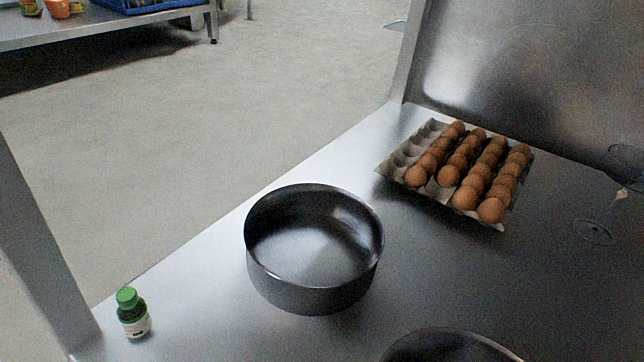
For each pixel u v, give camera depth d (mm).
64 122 1190
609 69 792
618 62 778
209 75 1579
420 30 920
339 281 538
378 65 1842
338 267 558
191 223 879
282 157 1130
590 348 489
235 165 1078
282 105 1409
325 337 472
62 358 611
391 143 869
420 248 608
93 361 426
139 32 1953
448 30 954
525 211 707
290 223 625
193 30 2040
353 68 1781
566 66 836
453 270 577
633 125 810
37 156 1037
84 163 1029
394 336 480
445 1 928
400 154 793
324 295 465
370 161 802
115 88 1411
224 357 441
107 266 763
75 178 975
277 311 496
